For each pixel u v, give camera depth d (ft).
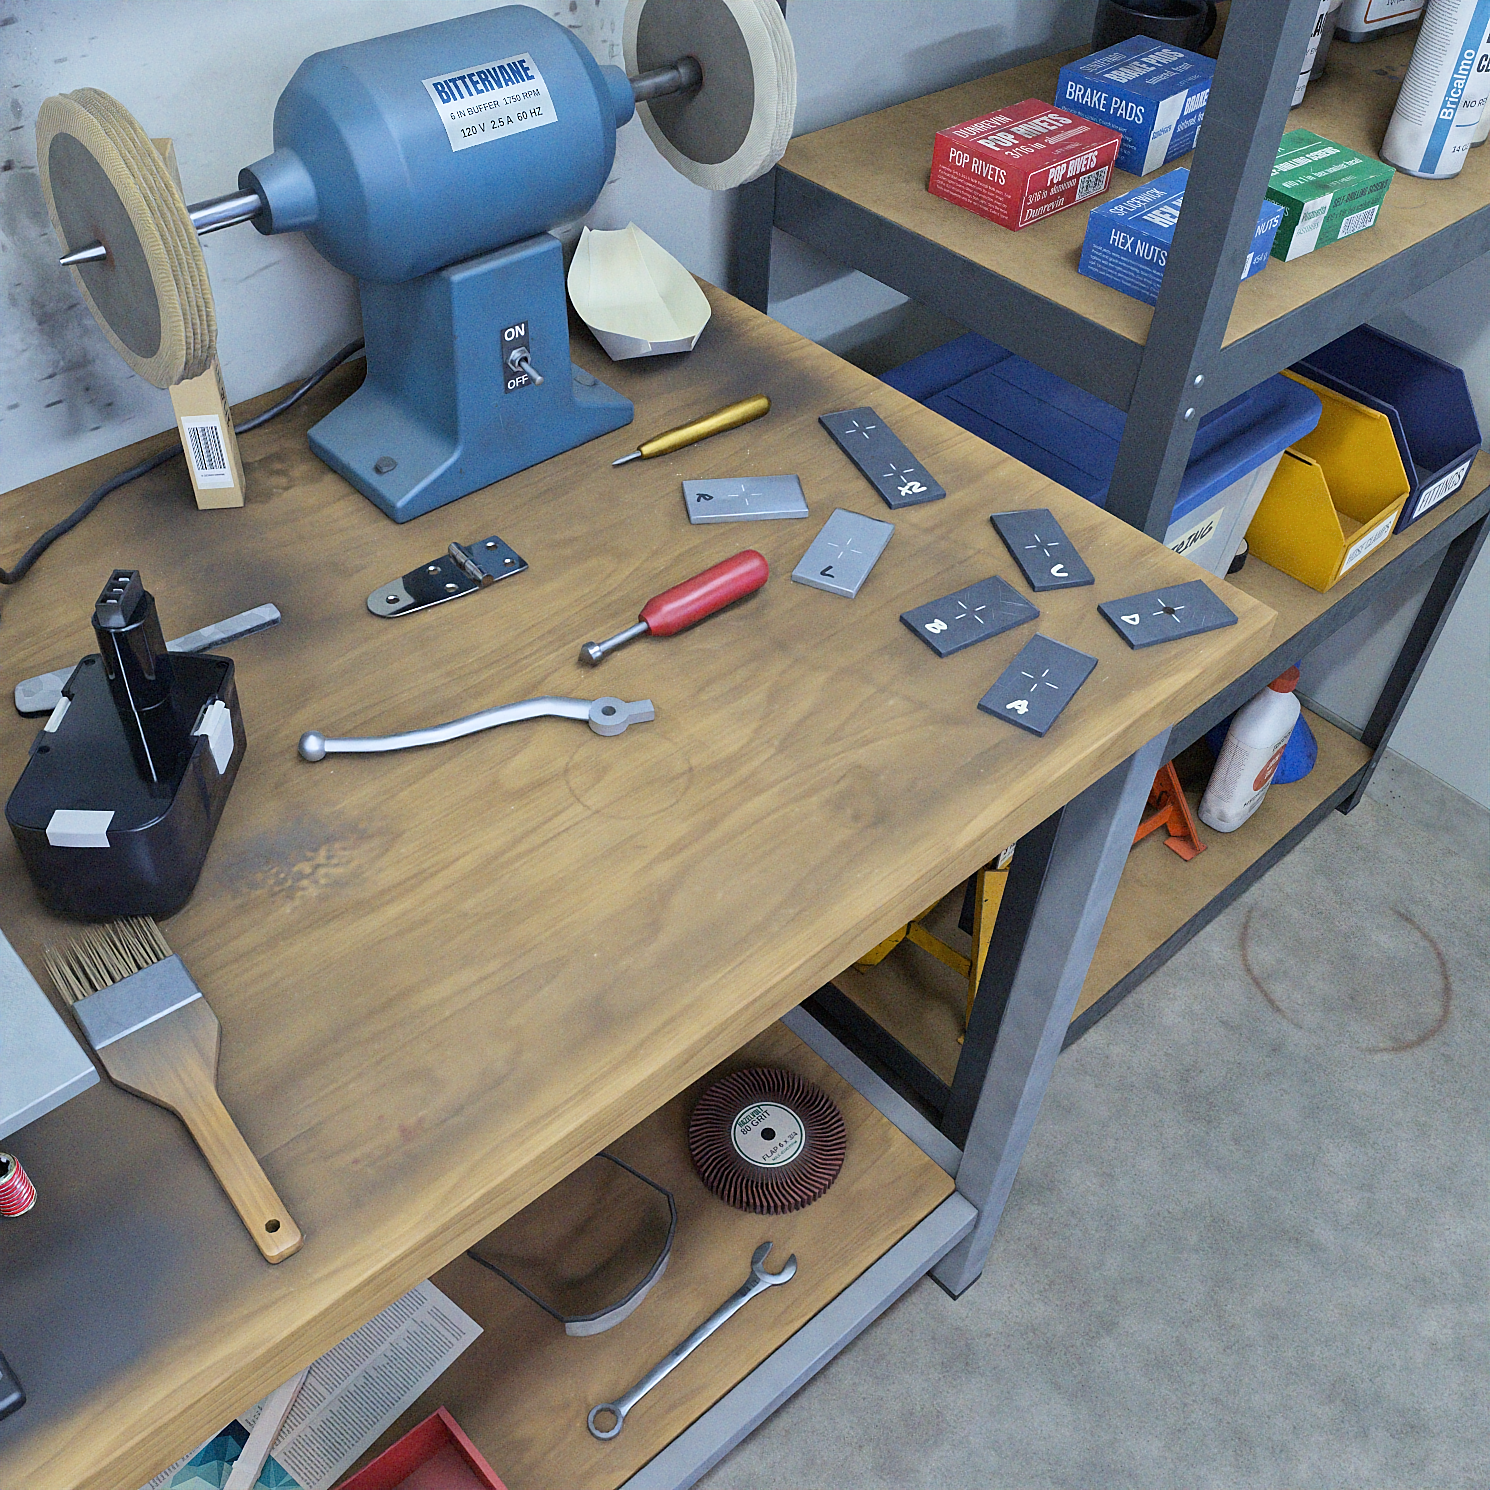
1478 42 3.616
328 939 2.263
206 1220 1.922
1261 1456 4.625
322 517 3.021
